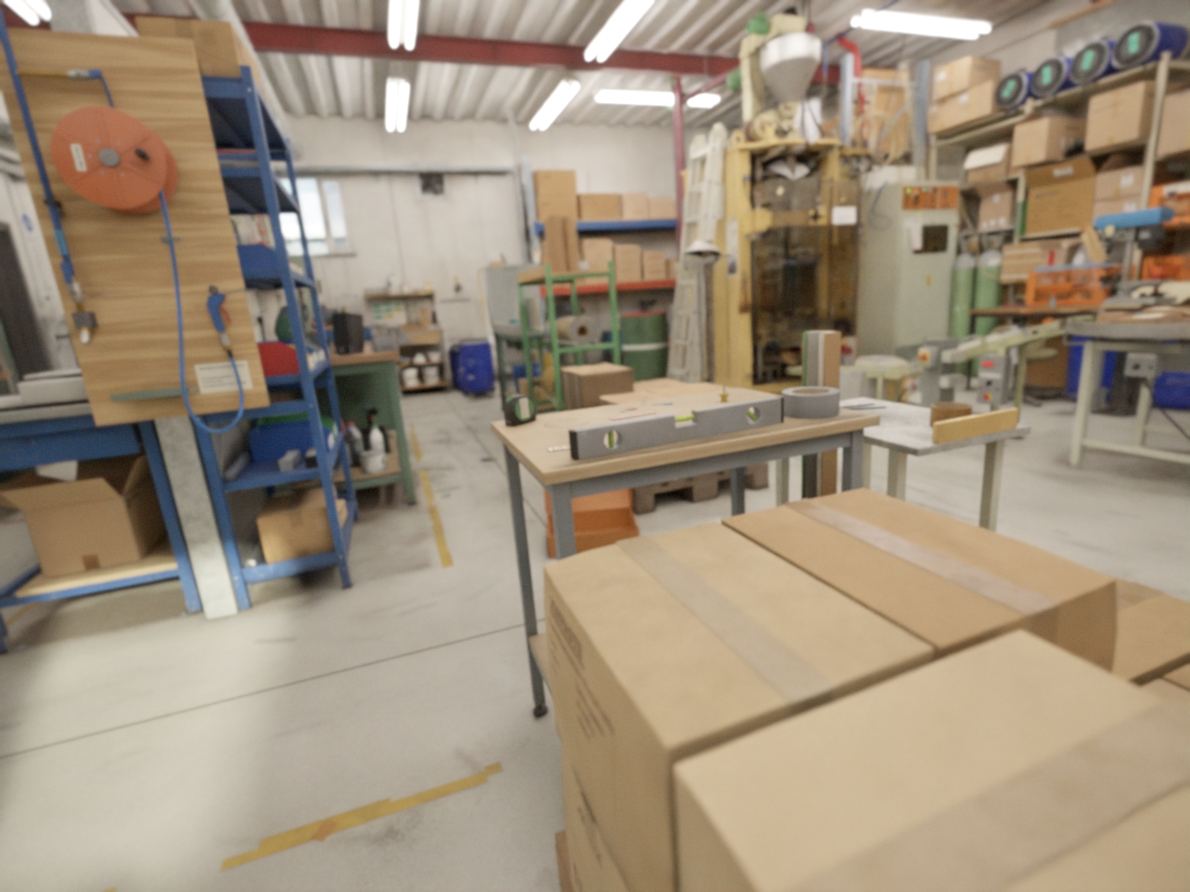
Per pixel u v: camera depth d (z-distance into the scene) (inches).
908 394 196.12
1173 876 13.39
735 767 17.44
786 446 44.46
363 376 169.51
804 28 193.97
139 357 77.08
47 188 69.26
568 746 32.05
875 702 19.62
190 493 82.81
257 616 86.70
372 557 104.93
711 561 30.73
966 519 101.98
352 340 122.39
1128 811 14.97
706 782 16.99
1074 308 177.66
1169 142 175.20
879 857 14.27
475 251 325.84
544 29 217.36
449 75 248.48
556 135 328.36
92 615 90.93
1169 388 163.59
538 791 51.68
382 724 61.68
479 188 319.98
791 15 192.98
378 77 249.43
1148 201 185.54
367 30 203.70
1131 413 161.56
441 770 54.88
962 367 243.98
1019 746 17.35
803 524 34.58
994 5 224.20
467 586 91.15
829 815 15.60
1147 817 14.85
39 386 76.87
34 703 69.80
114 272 74.39
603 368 143.16
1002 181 222.85
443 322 327.54
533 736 58.33
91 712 67.31
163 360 78.06
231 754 58.99
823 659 21.99
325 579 97.42
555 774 53.41
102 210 72.75
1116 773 16.11
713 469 42.59
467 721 61.17
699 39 235.94
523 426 51.89
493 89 268.09
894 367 171.38
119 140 67.81
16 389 212.06
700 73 247.70
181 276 76.89
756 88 208.51
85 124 66.50
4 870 47.87
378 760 56.71
